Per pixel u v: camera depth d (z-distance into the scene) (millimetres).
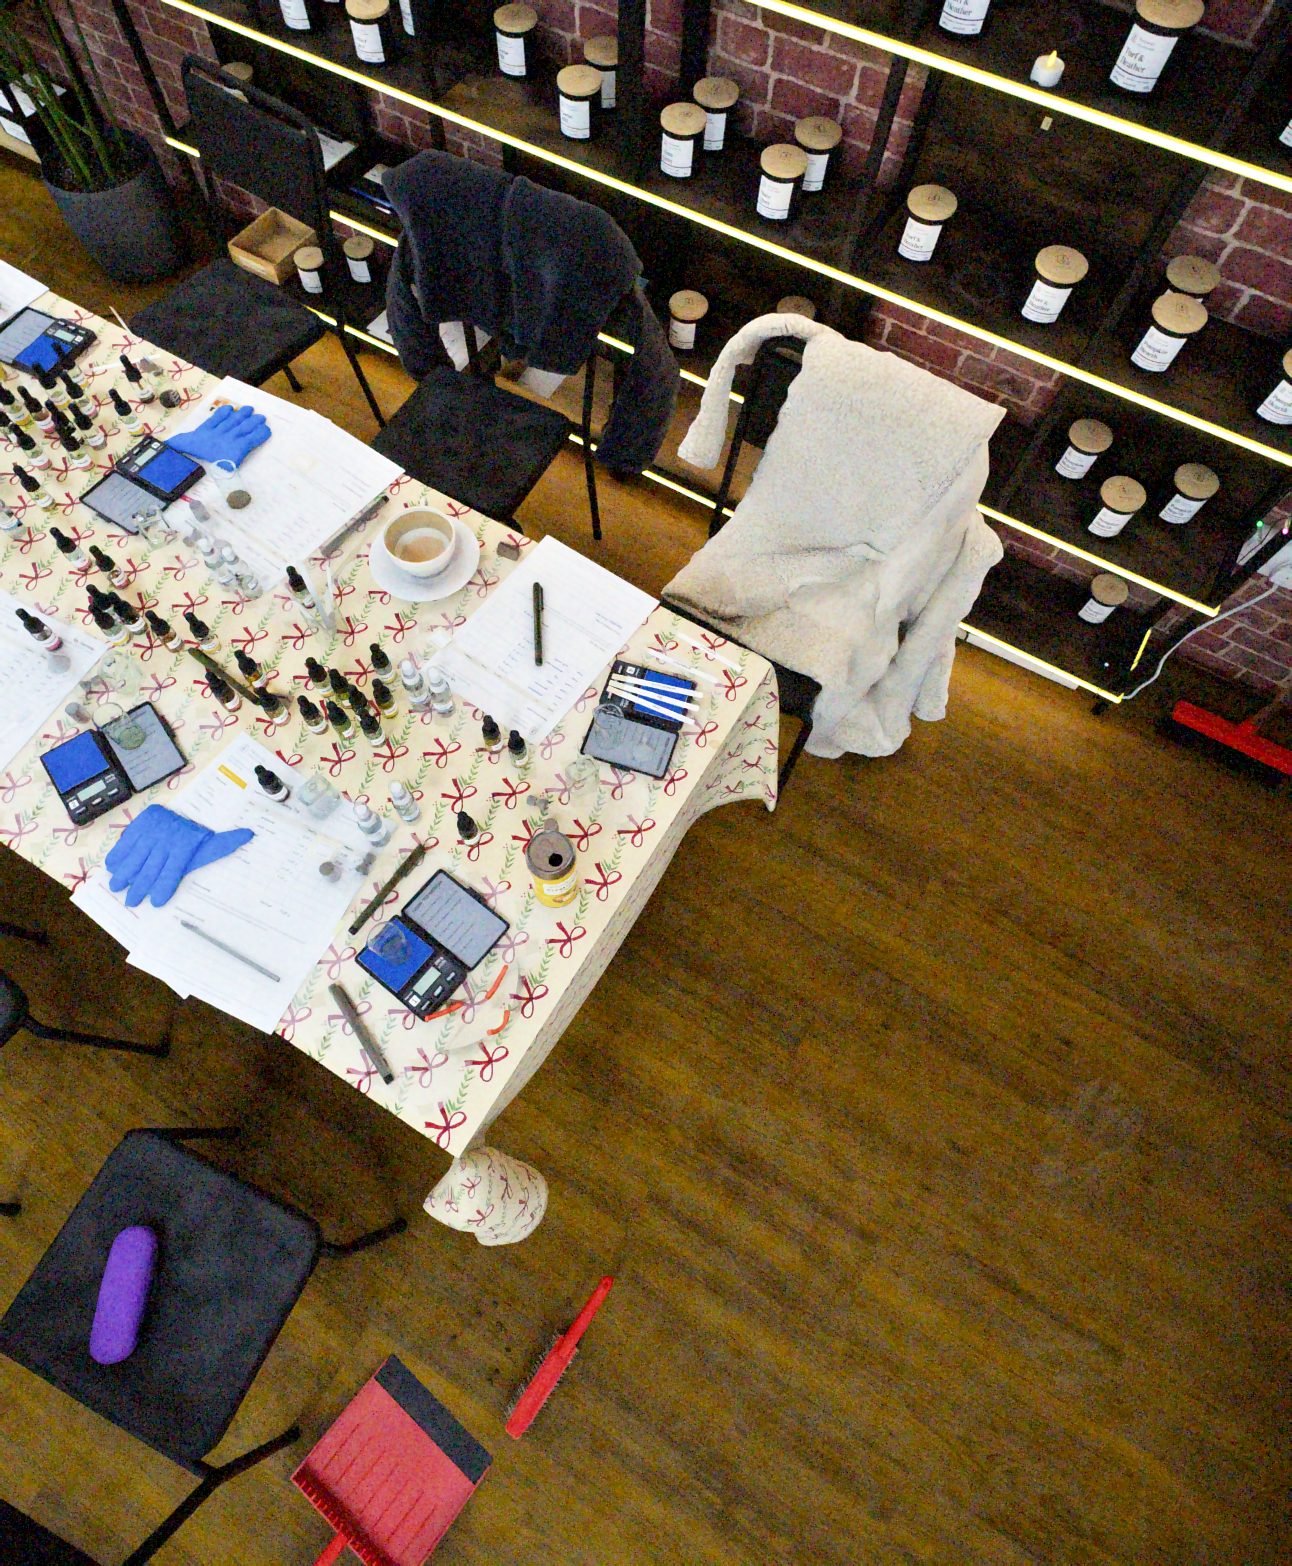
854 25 1258
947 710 2107
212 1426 1145
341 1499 1474
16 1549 922
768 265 1896
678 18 1623
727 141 1672
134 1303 1167
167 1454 1162
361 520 1366
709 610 1631
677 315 1877
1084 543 1762
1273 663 2044
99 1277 1210
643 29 1429
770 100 1651
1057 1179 1696
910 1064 1777
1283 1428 1541
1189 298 1415
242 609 1310
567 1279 1612
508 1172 1215
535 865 1008
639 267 1602
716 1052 1779
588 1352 1567
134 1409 1151
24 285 1574
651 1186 1678
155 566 1338
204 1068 1748
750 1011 1813
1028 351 1491
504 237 1616
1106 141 1409
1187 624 1765
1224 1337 1595
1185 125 1175
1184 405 1444
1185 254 1495
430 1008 1066
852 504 1558
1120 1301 1615
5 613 1296
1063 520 1784
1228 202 1407
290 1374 1546
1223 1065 1788
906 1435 1527
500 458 1813
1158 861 1962
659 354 1748
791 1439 1522
